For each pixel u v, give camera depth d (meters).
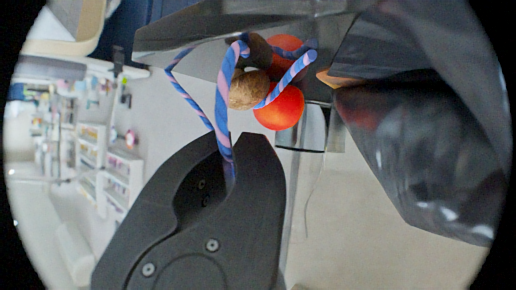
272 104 0.215
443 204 0.101
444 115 0.105
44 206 3.114
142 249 0.075
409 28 0.057
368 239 0.493
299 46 0.127
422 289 0.418
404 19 0.055
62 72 0.782
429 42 0.053
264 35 0.117
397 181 0.134
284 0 0.100
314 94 0.288
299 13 0.096
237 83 0.175
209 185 0.129
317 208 0.569
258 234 0.080
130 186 1.077
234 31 0.120
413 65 0.119
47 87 2.173
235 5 0.119
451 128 0.101
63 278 1.780
